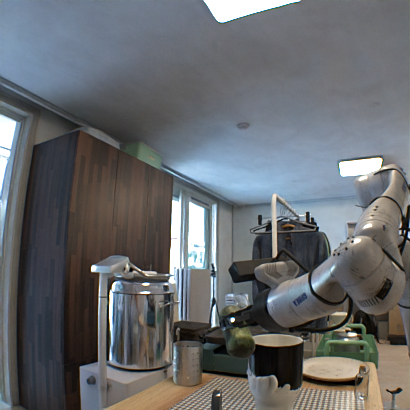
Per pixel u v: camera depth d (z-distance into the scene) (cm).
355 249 34.3
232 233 588.6
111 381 129.7
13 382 176.5
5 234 200.5
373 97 205.2
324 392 81.5
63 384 159.6
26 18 129.5
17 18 128.3
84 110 230.4
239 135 280.1
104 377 128.7
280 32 149.2
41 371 169.8
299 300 42.0
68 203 182.8
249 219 579.1
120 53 165.7
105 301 136.5
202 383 92.4
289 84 197.1
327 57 166.8
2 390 176.9
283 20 140.4
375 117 234.2
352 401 73.0
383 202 46.9
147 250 251.5
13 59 160.1
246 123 255.8
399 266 35.7
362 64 169.9
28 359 177.5
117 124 257.0
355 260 33.7
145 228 251.5
